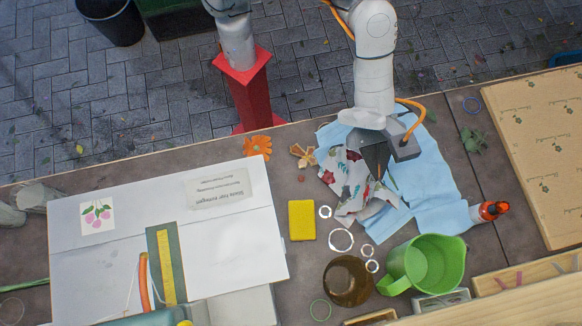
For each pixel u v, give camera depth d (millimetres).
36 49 2105
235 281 756
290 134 984
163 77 2046
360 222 908
